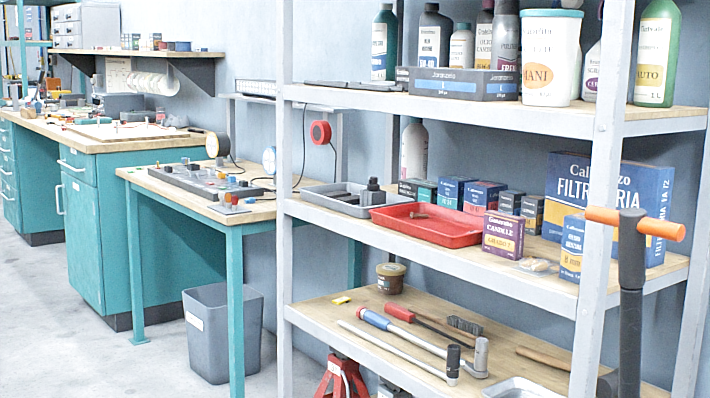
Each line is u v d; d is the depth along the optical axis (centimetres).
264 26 302.2
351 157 262.2
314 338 298.1
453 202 190.4
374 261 258.1
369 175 254.7
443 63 192.5
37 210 453.0
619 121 118.6
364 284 264.7
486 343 167.2
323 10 265.9
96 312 346.2
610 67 116.8
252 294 288.6
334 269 279.9
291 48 200.8
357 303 218.4
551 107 136.5
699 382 161.6
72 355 298.2
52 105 448.8
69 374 280.7
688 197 159.1
